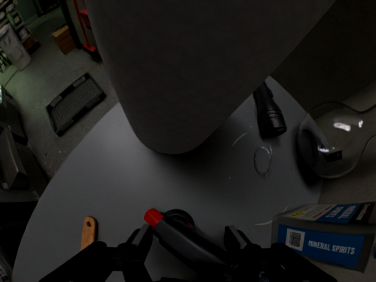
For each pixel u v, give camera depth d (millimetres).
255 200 184
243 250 72
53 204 128
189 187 175
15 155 418
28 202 420
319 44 210
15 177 360
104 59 54
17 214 324
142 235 88
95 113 1076
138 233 90
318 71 275
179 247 92
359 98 179
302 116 265
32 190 521
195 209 167
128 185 162
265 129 196
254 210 179
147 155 178
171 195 168
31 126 886
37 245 92
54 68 1126
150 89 58
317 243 84
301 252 101
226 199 178
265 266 56
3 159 347
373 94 118
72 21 836
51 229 114
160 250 143
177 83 51
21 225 284
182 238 96
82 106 1062
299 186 206
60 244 110
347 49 142
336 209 108
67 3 571
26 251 75
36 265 72
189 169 182
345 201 136
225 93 59
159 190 167
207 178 182
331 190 189
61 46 1052
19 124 778
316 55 244
